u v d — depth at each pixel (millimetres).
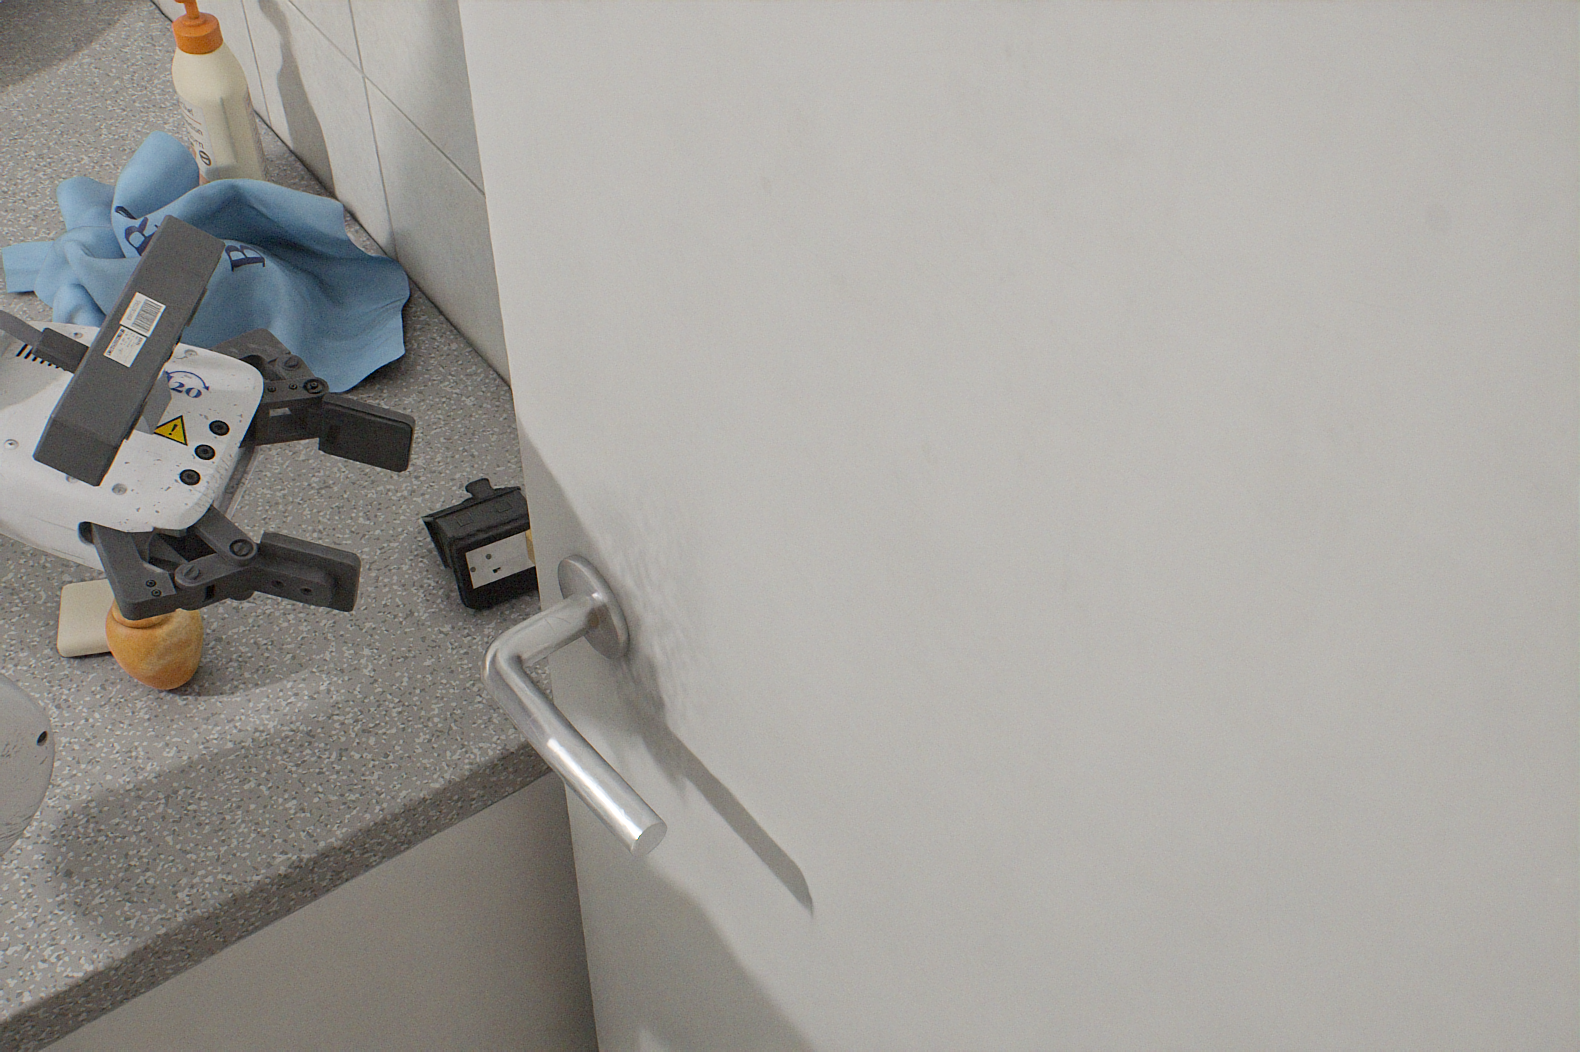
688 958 1050
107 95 1550
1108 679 589
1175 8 443
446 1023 1242
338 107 1376
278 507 1243
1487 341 413
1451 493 440
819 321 633
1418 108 400
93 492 802
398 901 1134
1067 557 577
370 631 1172
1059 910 681
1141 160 474
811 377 654
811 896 865
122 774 1101
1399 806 505
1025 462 572
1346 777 517
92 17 1625
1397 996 543
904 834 756
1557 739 449
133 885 1051
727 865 935
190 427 832
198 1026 1094
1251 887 577
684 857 981
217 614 1182
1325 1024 578
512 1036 1298
